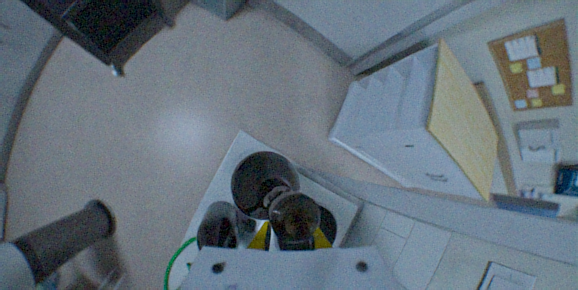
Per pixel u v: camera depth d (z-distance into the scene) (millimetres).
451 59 781
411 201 423
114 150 947
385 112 1115
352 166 1632
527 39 500
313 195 433
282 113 1398
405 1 732
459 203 308
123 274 924
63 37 660
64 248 437
